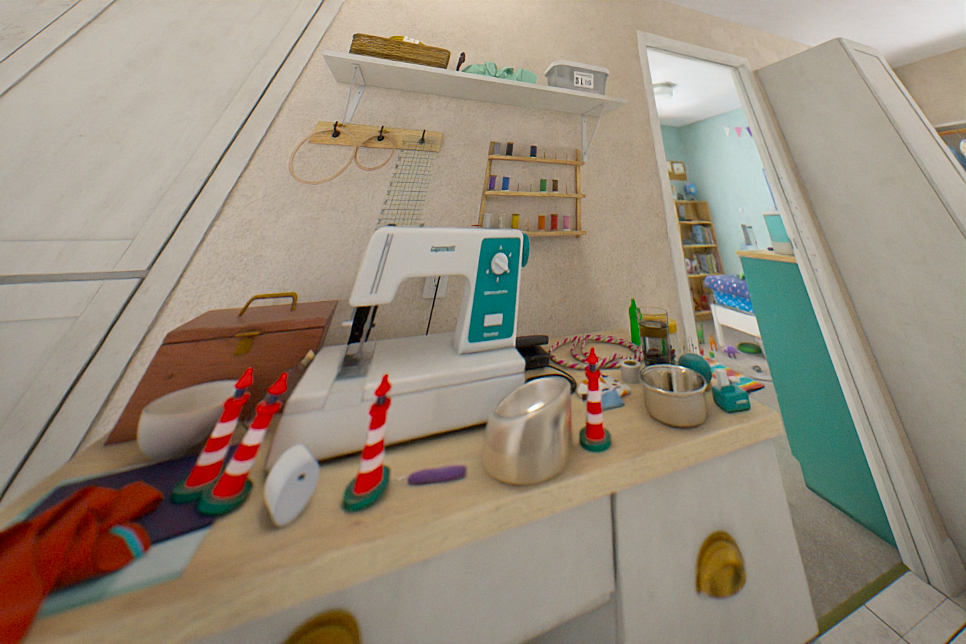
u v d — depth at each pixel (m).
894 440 1.208
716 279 3.149
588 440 0.501
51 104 0.804
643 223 1.286
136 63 0.913
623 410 0.593
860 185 1.569
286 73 1.054
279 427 0.458
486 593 0.378
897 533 1.135
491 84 1.121
